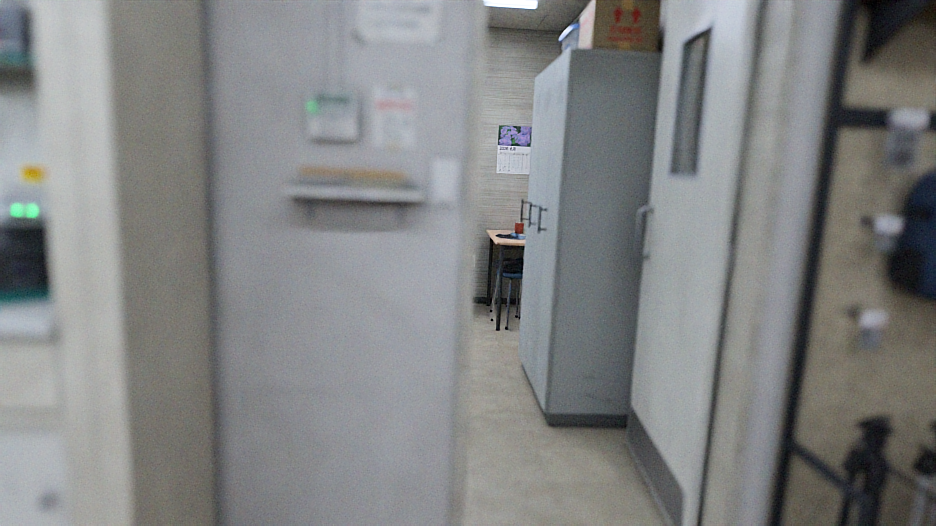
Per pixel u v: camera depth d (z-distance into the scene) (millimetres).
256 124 1505
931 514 1594
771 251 1643
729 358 1784
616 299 2796
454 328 1631
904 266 1580
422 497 1710
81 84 1036
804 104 1589
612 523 2106
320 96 1486
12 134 1443
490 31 5052
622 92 2634
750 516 1792
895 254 1653
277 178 1531
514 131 5206
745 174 1730
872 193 1628
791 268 1666
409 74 1509
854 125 1582
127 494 1169
